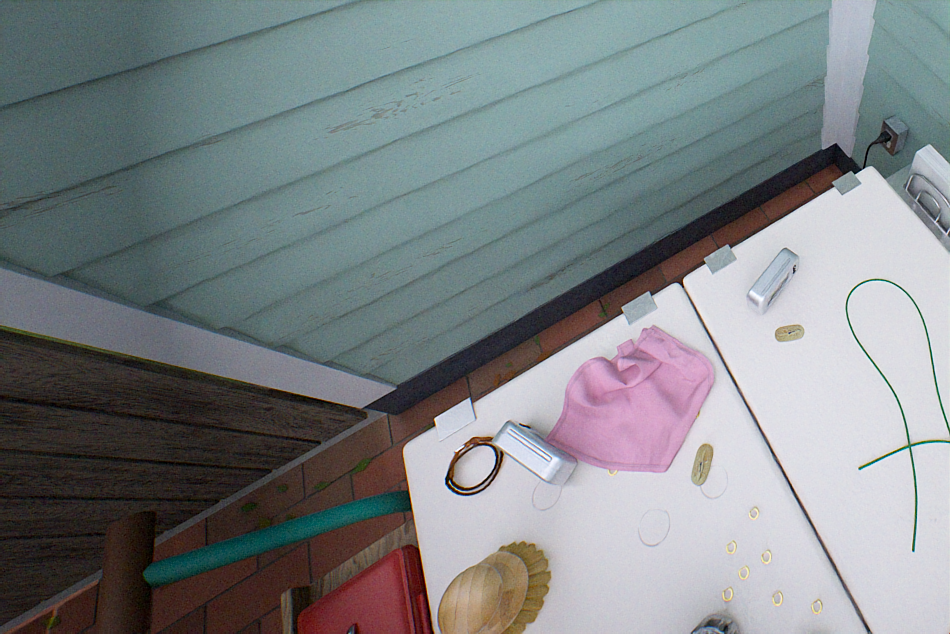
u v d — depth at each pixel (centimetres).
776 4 129.5
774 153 178.7
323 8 73.6
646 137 135.0
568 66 104.8
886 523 68.8
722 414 76.1
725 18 122.7
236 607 125.5
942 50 122.7
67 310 79.9
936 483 71.7
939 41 122.4
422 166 101.0
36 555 111.7
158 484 118.4
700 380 78.2
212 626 123.3
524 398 76.5
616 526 67.6
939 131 139.5
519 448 67.4
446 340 143.2
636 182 145.1
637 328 83.2
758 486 70.8
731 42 128.4
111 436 102.6
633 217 155.7
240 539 59.6
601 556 65.7
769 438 74.7
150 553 55.9
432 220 111.2
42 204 70.9
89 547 119.1
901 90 146.6
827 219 96.6
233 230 88.2
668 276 180.4
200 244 86.6
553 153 119.1
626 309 84.7
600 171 132.8
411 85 89.4
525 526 67.3
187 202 80.6
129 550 54.8
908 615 63.3
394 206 104.2
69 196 72.0
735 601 63.5
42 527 107.7
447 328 138.8
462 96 95.8
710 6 116.3
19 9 57.8
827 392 78.3
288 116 81.5
